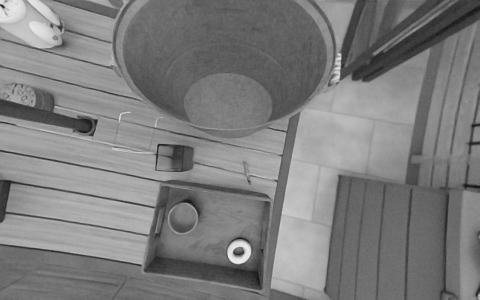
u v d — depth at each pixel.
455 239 0.541
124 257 0.352
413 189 0.671
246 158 0.369
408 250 0.652
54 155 0.371
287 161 0.367
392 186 0.744
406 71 1.153
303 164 1.101
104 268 0.350
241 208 0.350
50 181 0.367
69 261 0.352
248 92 0.378
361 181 0.900
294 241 1.057
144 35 0.226
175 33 0.257
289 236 1.060
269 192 0.361
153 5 0.212
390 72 1.154
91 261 0.351
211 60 0.337
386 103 1.135
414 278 0.625
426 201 0.628
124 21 0.201
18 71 0.403
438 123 1.016
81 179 0.366
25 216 0.361
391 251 0.703
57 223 0.359
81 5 0.402
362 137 1.116
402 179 1.090
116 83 0.386
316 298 1.029
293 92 0.275
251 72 0.360
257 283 0.309
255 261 0.341
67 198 0.363
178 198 0.353
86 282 0.842
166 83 0.298
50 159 0.382
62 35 0.396
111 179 0.366
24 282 0.812
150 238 0.307
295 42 0.241
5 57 0.391
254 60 0.323
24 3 0.339
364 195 0.868
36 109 0.287
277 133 0.373
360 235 0.846
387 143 1.111
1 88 0.352
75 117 0.379
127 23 0.203
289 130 0.374
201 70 0.356
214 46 0.304
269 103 0.376
